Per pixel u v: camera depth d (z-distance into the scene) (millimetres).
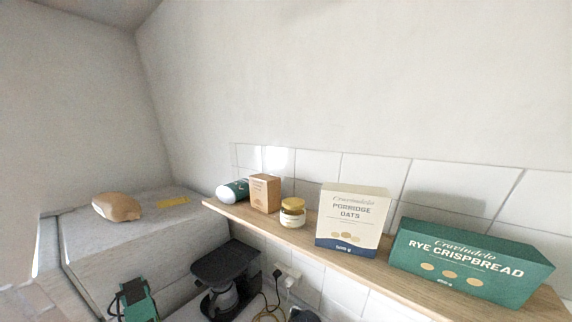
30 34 777
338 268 358
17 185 856
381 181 440
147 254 684
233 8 549
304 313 630
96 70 946
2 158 806
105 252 582
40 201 923
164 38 836
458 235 299
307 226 500
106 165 1077
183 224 763
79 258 541
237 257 773
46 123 871
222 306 765
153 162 1260
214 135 839
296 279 739
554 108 263
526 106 277
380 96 389
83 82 924
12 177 840
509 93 283
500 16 266
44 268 506
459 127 330
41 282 492
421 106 353
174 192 1088
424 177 383
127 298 570
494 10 267
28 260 946
